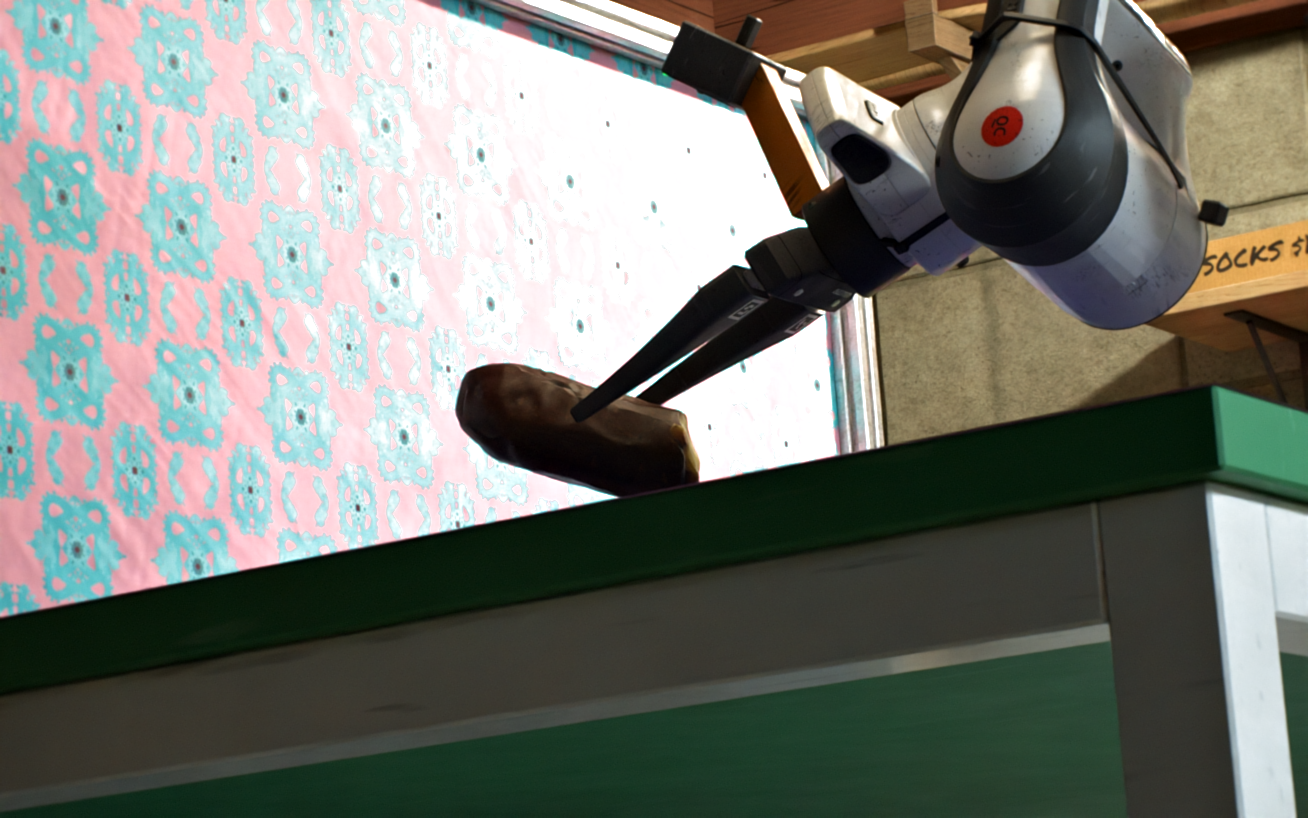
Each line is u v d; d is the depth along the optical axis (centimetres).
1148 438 112.0
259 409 271.5
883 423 462.4
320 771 171.2
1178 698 111.5
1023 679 156.3
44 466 251.6
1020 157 189.6
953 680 154.9
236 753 131.8
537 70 308.9
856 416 338.5
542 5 305.8
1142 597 112.5
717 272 326.8
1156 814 111.4
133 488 258.7
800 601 119.3
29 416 251.2
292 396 274.9
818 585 119.0
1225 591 111.4
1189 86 202.7
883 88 467.6
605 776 182.0
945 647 116.3
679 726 163.9
